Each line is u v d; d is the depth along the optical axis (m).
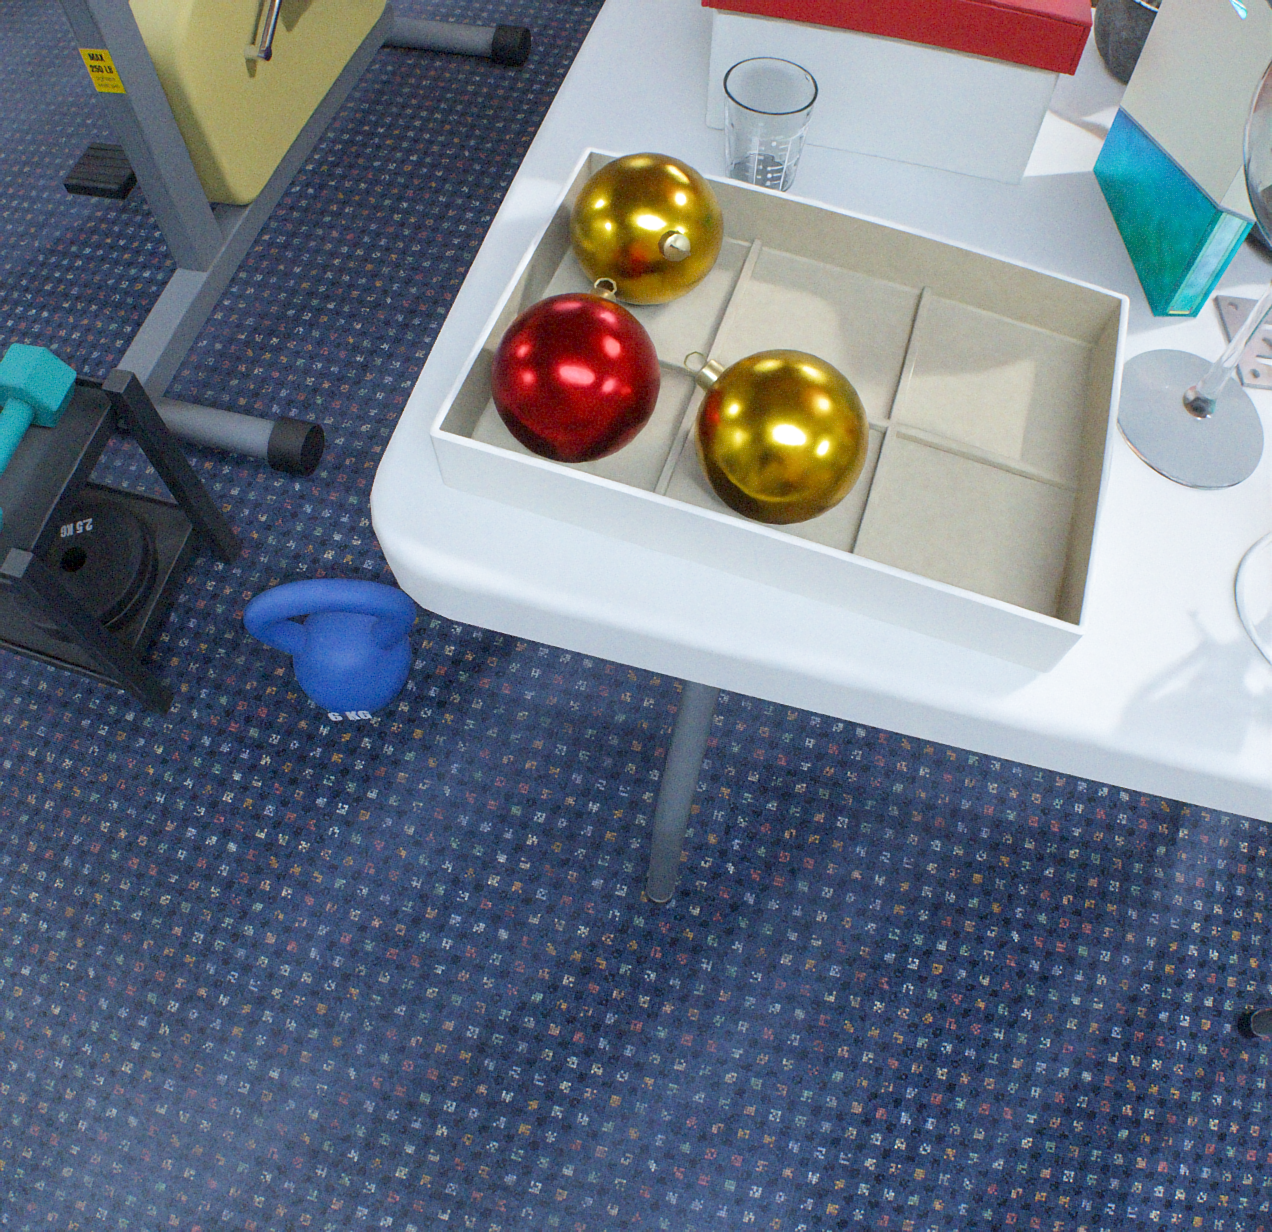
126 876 1.058
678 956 1.026
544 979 1.017
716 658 0.378
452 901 1.051
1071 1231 0.897
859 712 0.386
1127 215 0.446
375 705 1.089
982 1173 0.927
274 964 1.021
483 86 1.584
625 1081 0.974
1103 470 0.359
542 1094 0.969
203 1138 0.944
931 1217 0.910
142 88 1.056
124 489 1.172
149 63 1.052
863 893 1.051
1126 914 1.033
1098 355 0.413
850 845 1.073
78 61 1.665
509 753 1.119
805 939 1.032
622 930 1.038
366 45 1.526
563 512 0.382
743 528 0.349
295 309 1.385
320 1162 0.938
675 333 0.424
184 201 1.205
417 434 0.408
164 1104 0.957
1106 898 1.041
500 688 1.150
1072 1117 0.946
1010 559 0.379
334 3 1.355
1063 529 0.385
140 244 1.451
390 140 1.531
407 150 1.520
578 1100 0.966
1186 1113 0.941
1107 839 1.068
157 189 1.171
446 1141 0.949
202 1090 0.965
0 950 1.019
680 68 0.504
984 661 0.365
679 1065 0.980
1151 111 0.411
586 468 0.397
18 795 1.095
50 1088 0.959
